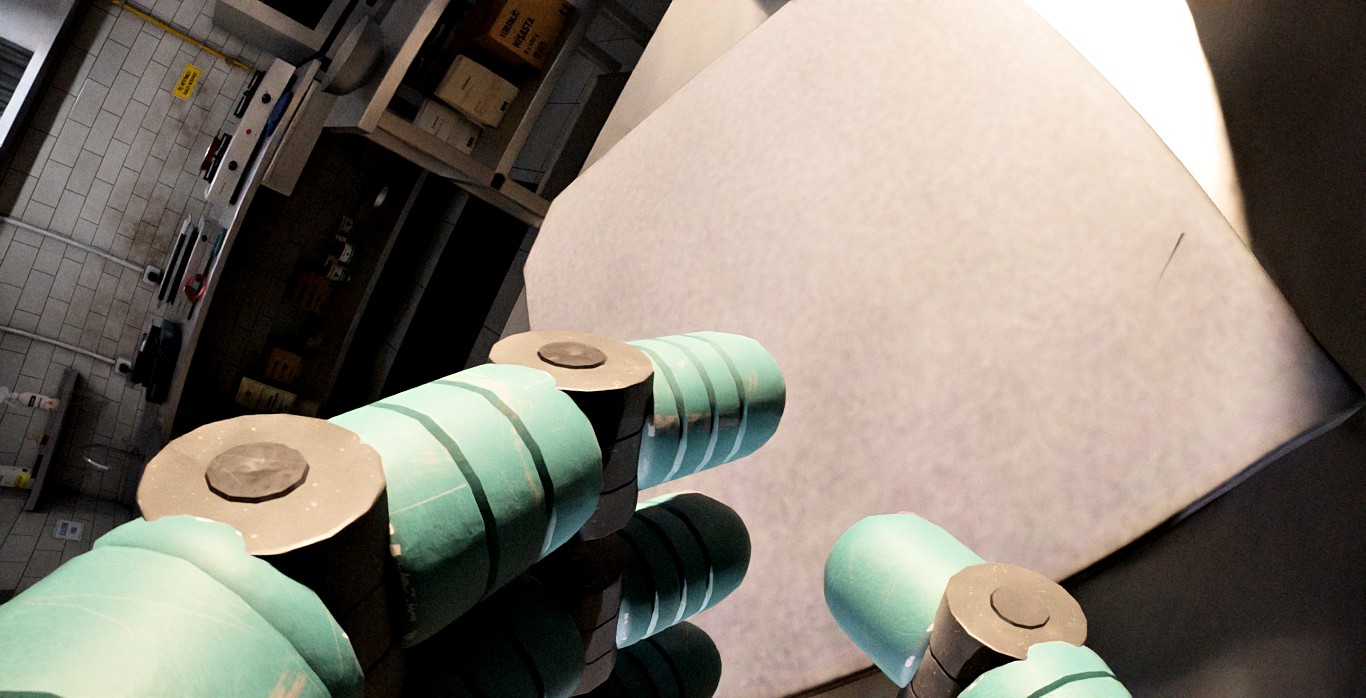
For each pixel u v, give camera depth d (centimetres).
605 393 9.6
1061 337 19.5
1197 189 17.2
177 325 257.2
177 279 231.8
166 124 237.6
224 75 249.9
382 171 297.5
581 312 35.3
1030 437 19.2
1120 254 18.7
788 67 31.3
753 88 32.4
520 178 257.1
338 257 287.2
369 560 5.9
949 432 21.1
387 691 6.4
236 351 295.4
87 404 242.4
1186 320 16.7
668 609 12.4
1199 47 20.3
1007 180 22.2
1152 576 17.4
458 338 246.9
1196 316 16.4
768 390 12.4
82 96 208.8
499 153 152.6
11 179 201.2
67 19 193.4
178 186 251.4
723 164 32.0
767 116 31.1
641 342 12.0
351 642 5.7
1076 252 19.8
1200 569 16.3
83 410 241.5
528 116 151.8
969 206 23.0
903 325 23.4
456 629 9.2
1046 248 20.6
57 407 220.7
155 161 239.3
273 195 287.7
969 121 23.9
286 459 6.1
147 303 255.0
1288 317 14.3
